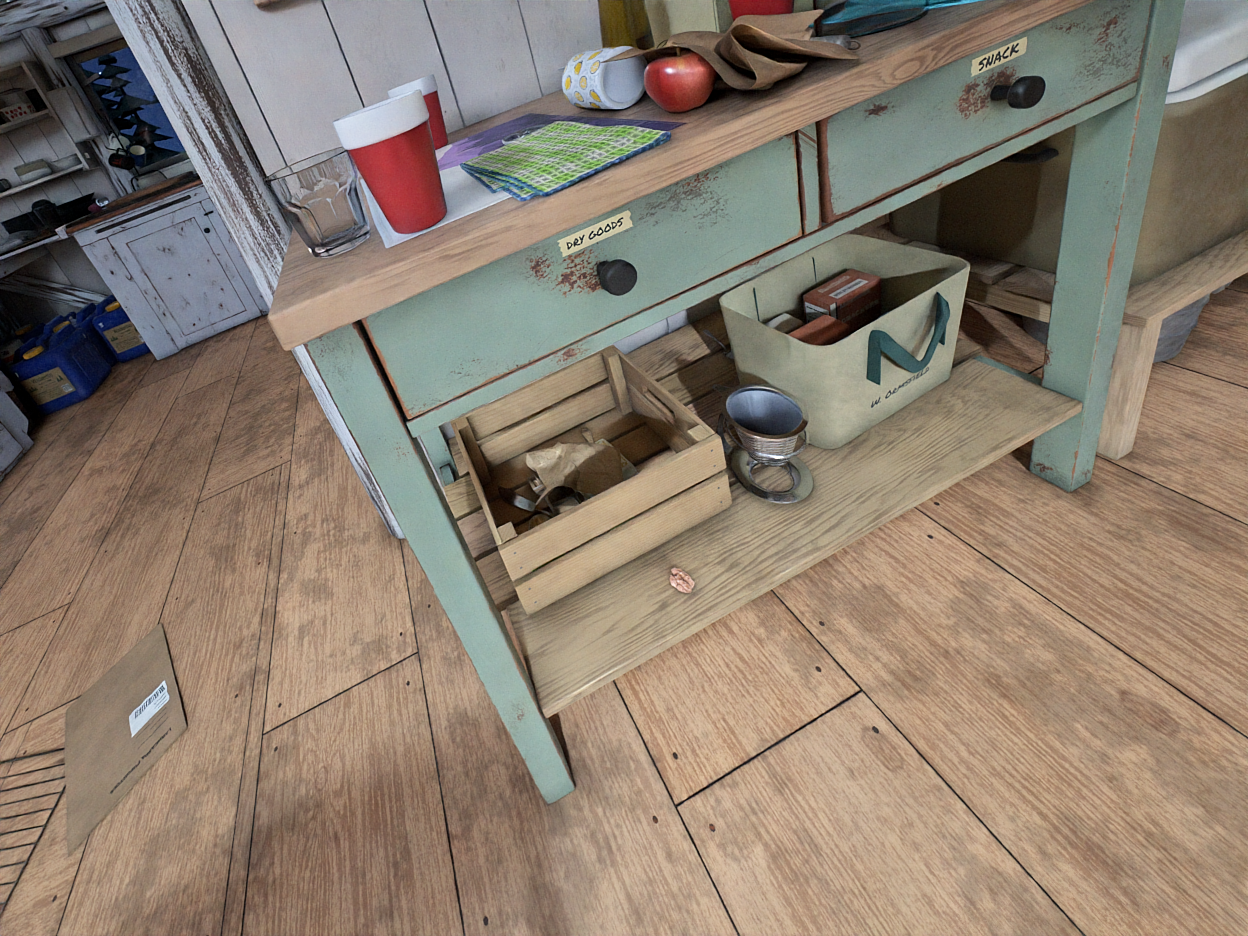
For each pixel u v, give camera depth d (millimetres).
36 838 829
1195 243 728
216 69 786
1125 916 470
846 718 645
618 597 690
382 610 986
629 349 1163
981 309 1160
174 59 745
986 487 829
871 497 697
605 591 702
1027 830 528
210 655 1022
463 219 410
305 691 897
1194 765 530
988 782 564
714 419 903
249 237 851
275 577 1143
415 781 733
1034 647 646
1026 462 843
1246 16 623
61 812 852
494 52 888
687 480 698
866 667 682
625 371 922
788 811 593
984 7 463
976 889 508
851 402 742
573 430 977
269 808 762
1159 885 478
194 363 2455
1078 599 673
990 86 497
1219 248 746
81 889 749
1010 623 674
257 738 854
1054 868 504
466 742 754
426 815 696
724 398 763
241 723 884
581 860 612
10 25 2417
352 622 984
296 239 546
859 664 687
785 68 427
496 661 553
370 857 676
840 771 607
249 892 685
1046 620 665
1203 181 683
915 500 679
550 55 916
